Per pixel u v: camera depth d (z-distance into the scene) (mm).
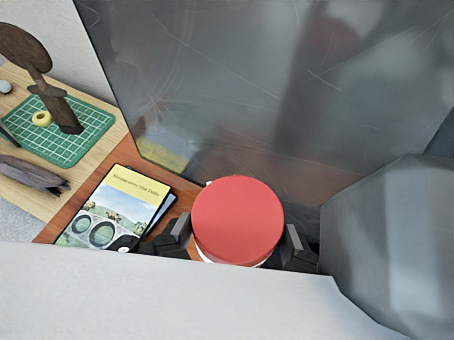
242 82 247
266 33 198
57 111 695
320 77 207
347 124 231
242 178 195
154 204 510
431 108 187
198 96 291
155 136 412
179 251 127
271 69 222
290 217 425
